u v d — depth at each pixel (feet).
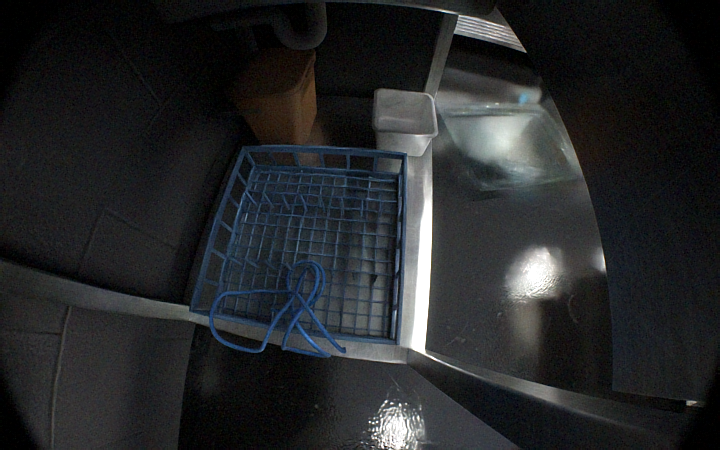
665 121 0.226
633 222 0.312
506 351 2.064
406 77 2.098
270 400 1.924
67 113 0.633
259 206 1.865
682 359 0.174
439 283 2.324
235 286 1.661
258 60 1.648
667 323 0.215
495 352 2.067
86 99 0.707
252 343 2.113
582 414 0.230
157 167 1.307
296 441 1.788
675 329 0.199
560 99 0.521
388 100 2.034
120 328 1.088
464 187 2.721
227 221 1.847
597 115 0.393
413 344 1.526
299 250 1.761
